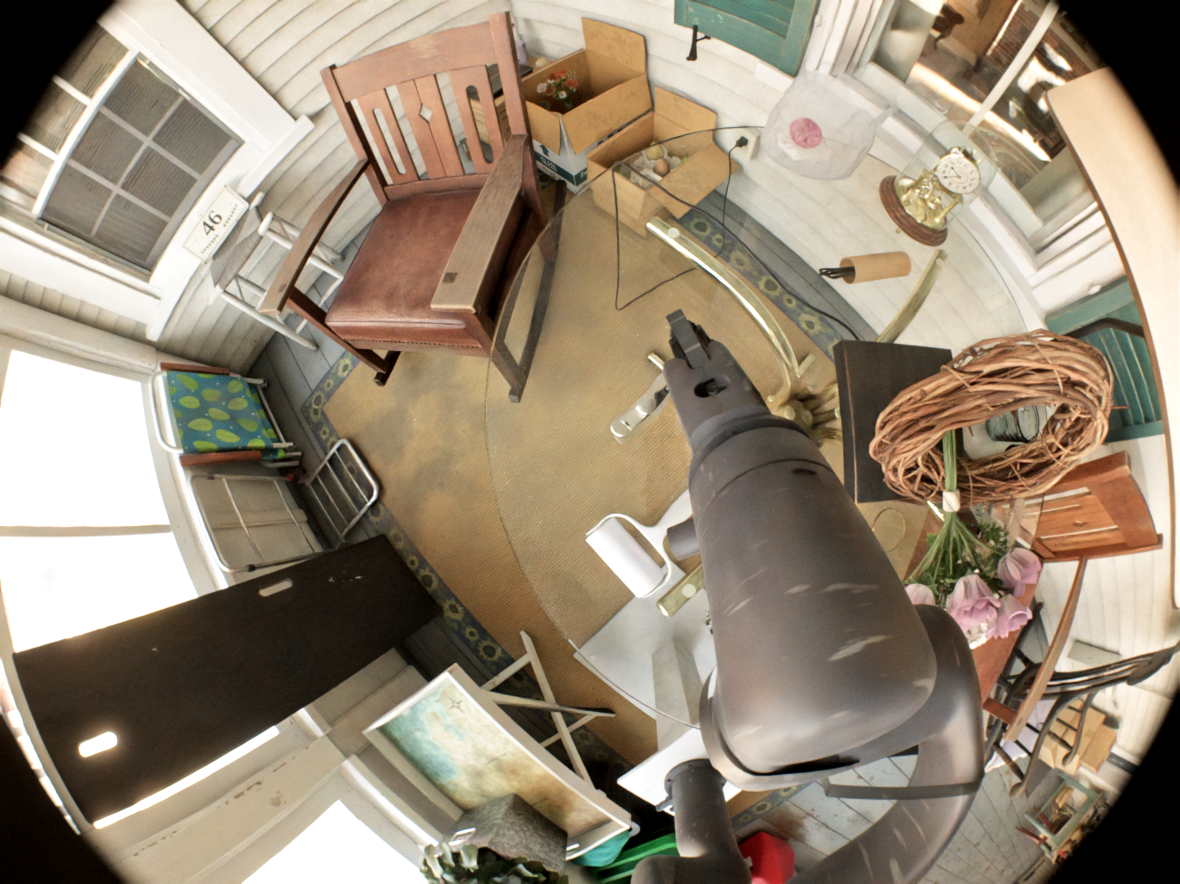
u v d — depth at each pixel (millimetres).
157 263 765
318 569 985
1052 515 452
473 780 759
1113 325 90
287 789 449
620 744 1141
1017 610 207
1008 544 305
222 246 920
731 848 317
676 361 251
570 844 677
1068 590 661
